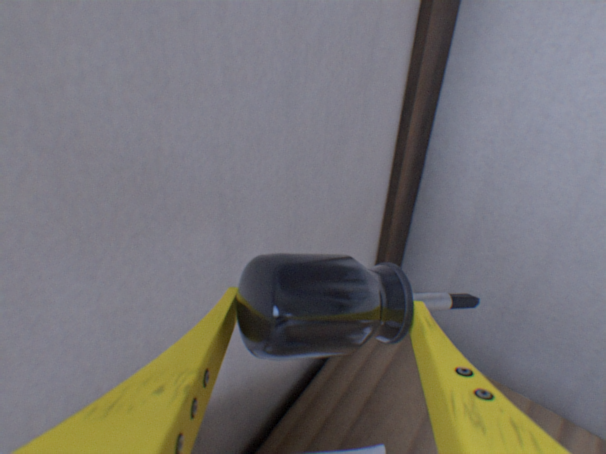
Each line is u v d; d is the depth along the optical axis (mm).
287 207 334
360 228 471
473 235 529
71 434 99
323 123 328
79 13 162
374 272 173
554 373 568
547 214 467
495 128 451
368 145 405
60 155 178
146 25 185
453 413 115
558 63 393
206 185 253
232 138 255
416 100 422
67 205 189
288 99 282
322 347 155
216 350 143
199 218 260
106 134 190
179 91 212
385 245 535
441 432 123
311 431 458
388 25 347
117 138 195
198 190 250
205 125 234
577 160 425
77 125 178
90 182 193
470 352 629
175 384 118
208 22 209
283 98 278
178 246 255
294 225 354
